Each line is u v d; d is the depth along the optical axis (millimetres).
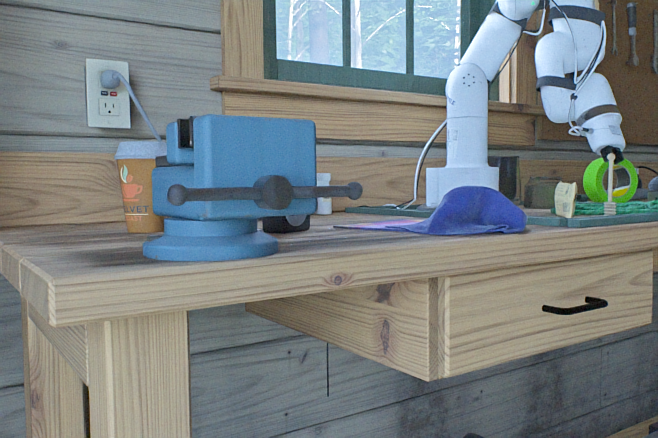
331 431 1386
